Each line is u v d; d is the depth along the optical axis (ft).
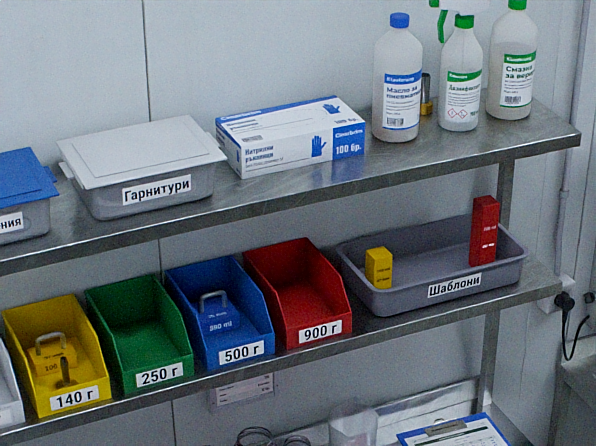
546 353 10.559
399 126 7.914
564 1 8.657
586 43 8.955
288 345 8.126
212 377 7.902
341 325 8.238
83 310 8.188
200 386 7.895
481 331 10.053
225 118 7.683
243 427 9.413
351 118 7.754
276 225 8.559
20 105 7.202
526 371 10.563
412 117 7.920
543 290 8.883
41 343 8.024
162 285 8.397
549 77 8.969
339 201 8.700
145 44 7.387
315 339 8.198
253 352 8.009
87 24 7.127
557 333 10.489
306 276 8.741
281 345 8.181
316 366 9.429
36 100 7.234
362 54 8.133
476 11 7.765
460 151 7.947
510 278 8.814
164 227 7.138
